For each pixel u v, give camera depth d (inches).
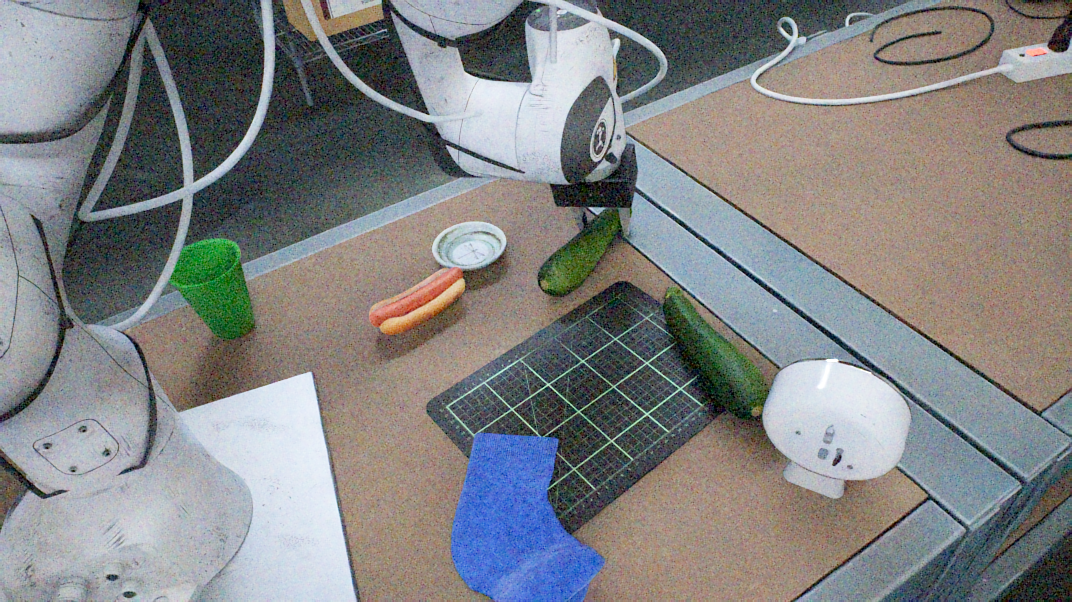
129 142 121.53
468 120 27.77
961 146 42.42
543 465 28.17
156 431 22.41
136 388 21.45
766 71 50.59
